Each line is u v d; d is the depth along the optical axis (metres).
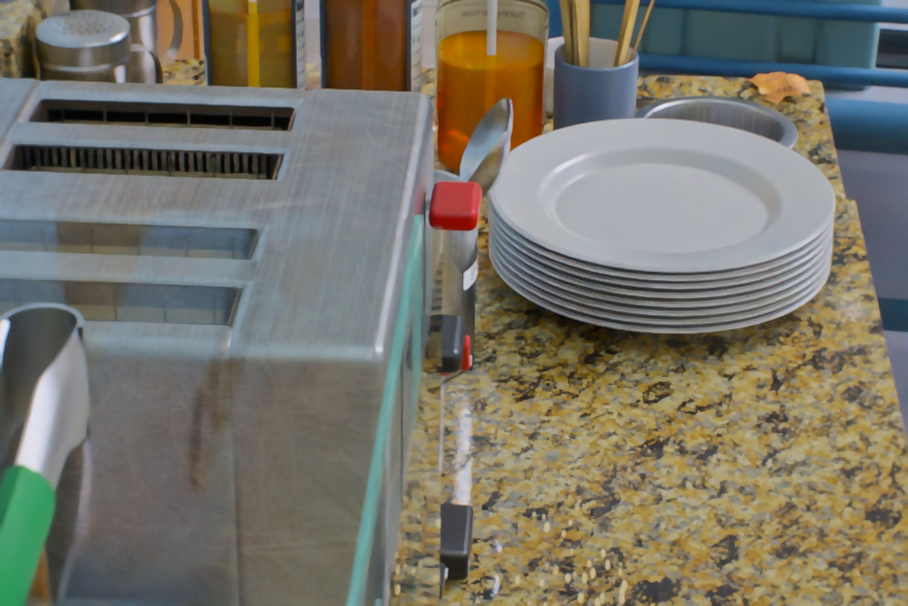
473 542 1.265
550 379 1.425
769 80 1.825
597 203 1.530
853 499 1.308
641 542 1.267
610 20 2.050
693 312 1.432
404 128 1.233
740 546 1.265
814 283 1.483
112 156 1.216
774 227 1.478
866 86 2.042
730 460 1.344
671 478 1.326
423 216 1.227
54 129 1.227
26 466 0.488
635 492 1.312
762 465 1.339
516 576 1.237
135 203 1.148
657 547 1.263
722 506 1.300
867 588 1.231
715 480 1.324
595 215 1.515
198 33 3.114
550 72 1.772
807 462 1.343
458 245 1.380
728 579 1.237
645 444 1.358
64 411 0.514
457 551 1.220
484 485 1.317
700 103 1.813
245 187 1.166
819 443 1.362
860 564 1.251
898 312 2.134
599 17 2.050
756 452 1.352
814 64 2.054
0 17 1.679
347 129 1.231
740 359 1.450
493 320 1.491
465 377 1.426
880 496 1.311
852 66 2.034
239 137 1.221
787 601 1.220
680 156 1.584
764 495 1.311
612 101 1.652
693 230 1.497
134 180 1.172
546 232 1.463
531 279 1.468
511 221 1.472
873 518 1.291
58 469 0.502
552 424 1.377
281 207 1.145
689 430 1.373
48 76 1.676
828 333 1.482
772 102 1.815
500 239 1.489
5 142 1.213
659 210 1.522
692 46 2.049
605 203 1.531
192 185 1.167
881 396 1.411
